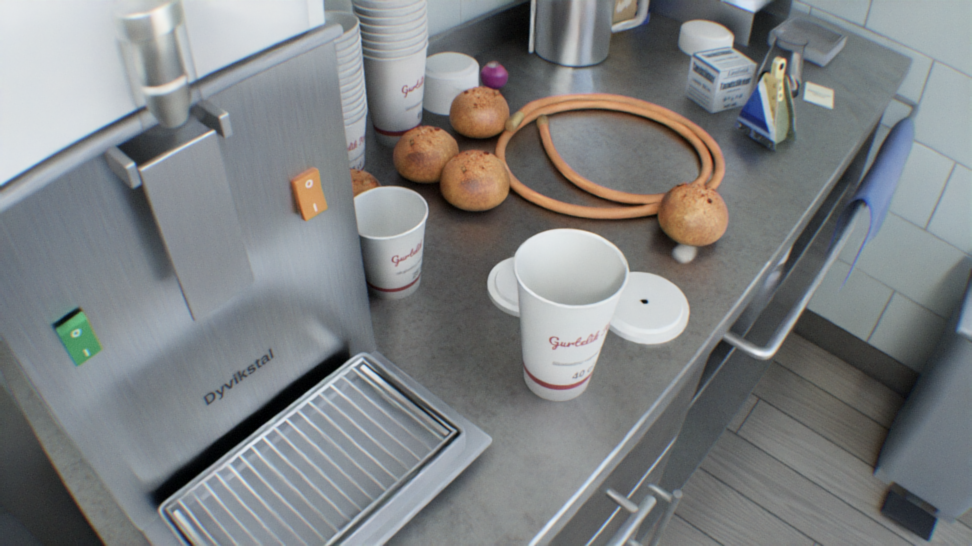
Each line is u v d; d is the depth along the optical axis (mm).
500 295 696
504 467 564
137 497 467
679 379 635
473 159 781
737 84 967
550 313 523
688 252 757
